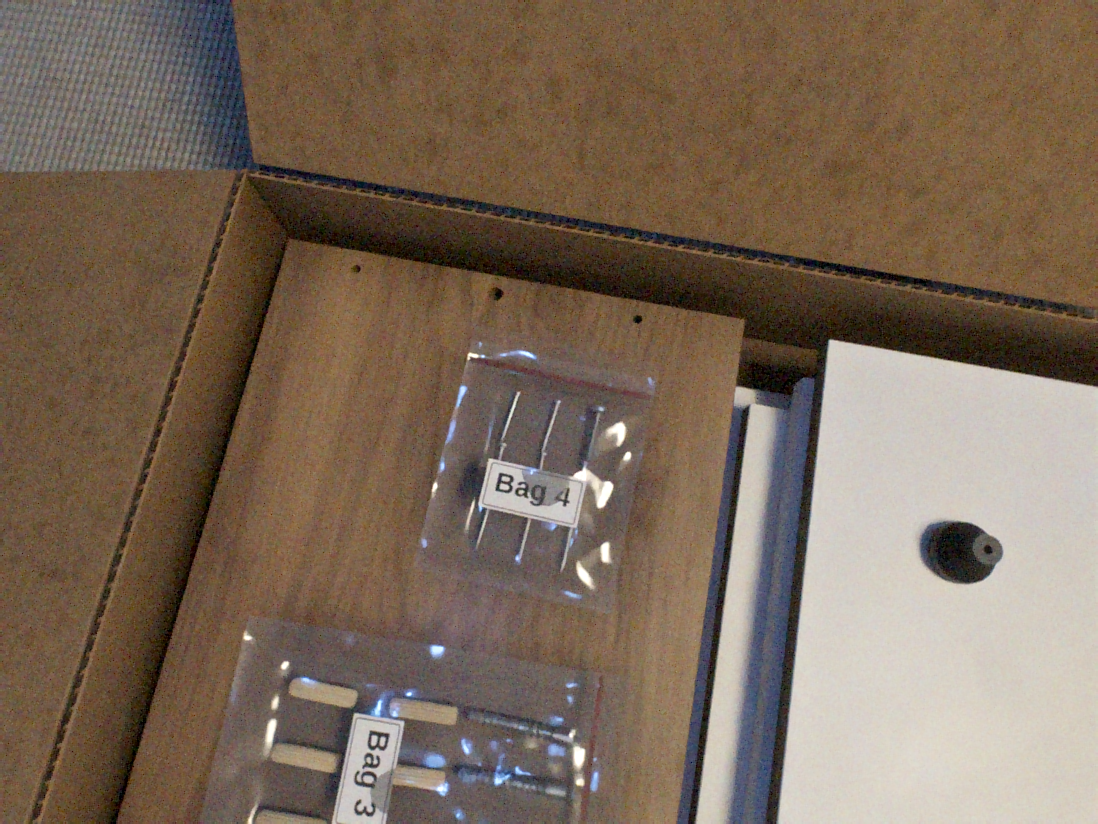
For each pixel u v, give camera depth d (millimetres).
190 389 356
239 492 375
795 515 372
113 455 342
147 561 346
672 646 357
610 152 340
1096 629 344
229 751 332
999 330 378
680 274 385
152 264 369
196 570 366
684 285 397
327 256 405
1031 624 344
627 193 351
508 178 355
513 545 369
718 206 348
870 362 374
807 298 384
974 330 383
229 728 334
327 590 363
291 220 412
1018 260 343
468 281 401
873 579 349
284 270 403
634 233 472
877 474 361
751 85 314
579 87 325
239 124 491
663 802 341
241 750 347
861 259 354
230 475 377
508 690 353
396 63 330
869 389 371
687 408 385
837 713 335
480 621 360
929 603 346
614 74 319
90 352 364
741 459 397
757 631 374
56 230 397
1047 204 326
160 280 364
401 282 401
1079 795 327
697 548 368
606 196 353
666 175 343
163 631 373
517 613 361
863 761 331
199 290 357
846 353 375
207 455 385
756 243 357
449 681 338
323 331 395
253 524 371
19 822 302
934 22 290
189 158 485
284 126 356
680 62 313
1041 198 325
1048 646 342
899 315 383
